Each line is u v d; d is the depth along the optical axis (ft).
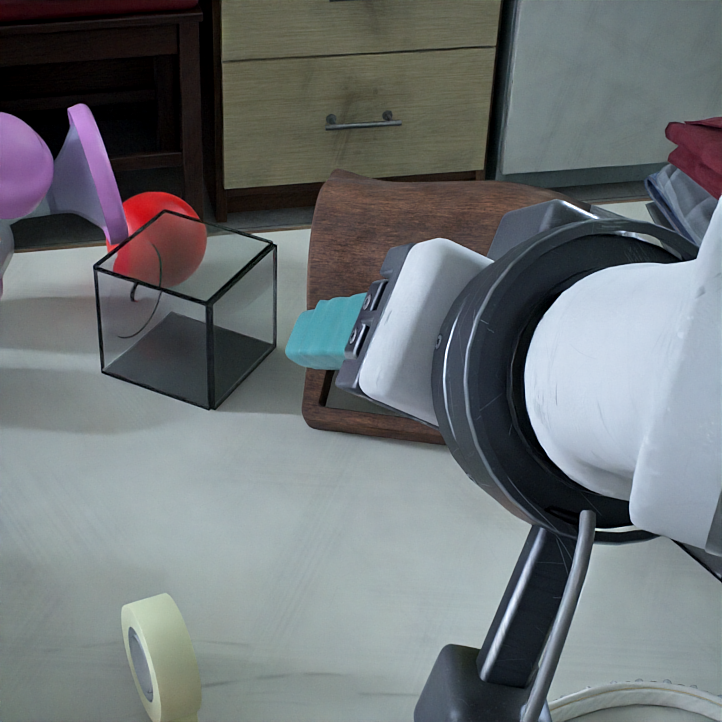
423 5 7.570
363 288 2.615
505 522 2.553
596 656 2.304
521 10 7.722
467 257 1.091
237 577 2.410
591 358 0.859
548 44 7.880
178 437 2.703
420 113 7.939
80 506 2.535
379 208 2.654
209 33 7.584
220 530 2.502
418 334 1.079
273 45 7.499
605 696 2.195
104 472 2.612
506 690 1.025
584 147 8.324
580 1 7.775
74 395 2.793
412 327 1.079
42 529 2.483
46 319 2.998
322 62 7.621
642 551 2.508
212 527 2.507
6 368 2.853
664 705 2.222
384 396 1.084
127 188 8.379
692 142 3.119
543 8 7.747
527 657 1.026
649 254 1.029
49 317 3.004
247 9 7.351
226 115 7.667
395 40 7.648
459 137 8.086
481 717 0.996
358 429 2.687
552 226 1.123
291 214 8.224
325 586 2.403
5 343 2.922
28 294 3.070
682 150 3.171
